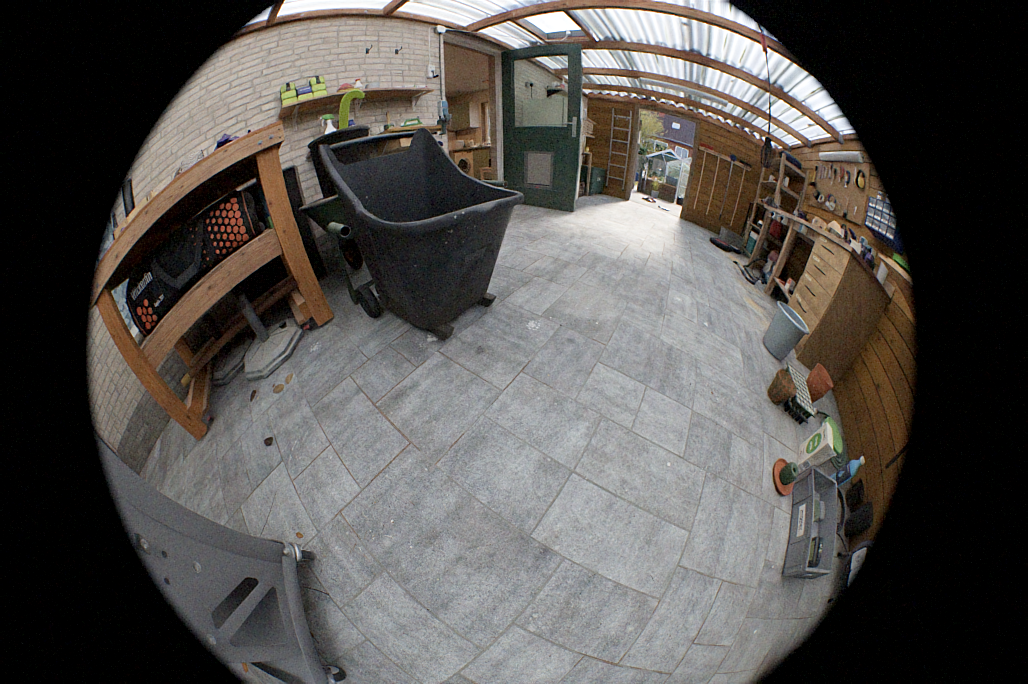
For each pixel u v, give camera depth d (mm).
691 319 1004
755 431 542
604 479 534
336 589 300
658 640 191
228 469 437
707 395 684
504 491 529
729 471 474
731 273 1577
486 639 265
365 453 585
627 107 2424
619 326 953
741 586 201
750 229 2201
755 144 1288
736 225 2555
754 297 1283
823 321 514
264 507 398
